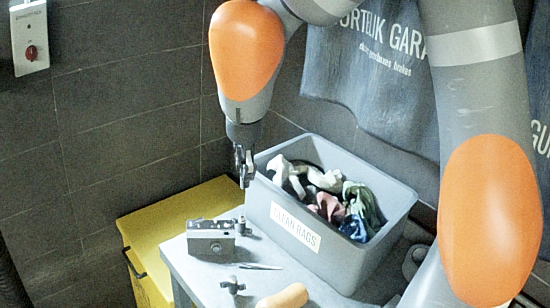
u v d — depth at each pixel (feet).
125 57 3.636
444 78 1.199
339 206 2.872
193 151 4.877
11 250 3.266
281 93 4.264
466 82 1.111
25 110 2.965
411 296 1.694
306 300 2.415
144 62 3.836
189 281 2.546
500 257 1.020
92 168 3.824
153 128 4.268
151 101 4.104
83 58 3.272
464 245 1.121
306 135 3.575
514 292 1.047
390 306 2.433
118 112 3.830
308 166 3.522
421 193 3.134
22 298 2.386
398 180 3.307
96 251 4.247
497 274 1.033
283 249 2.948
